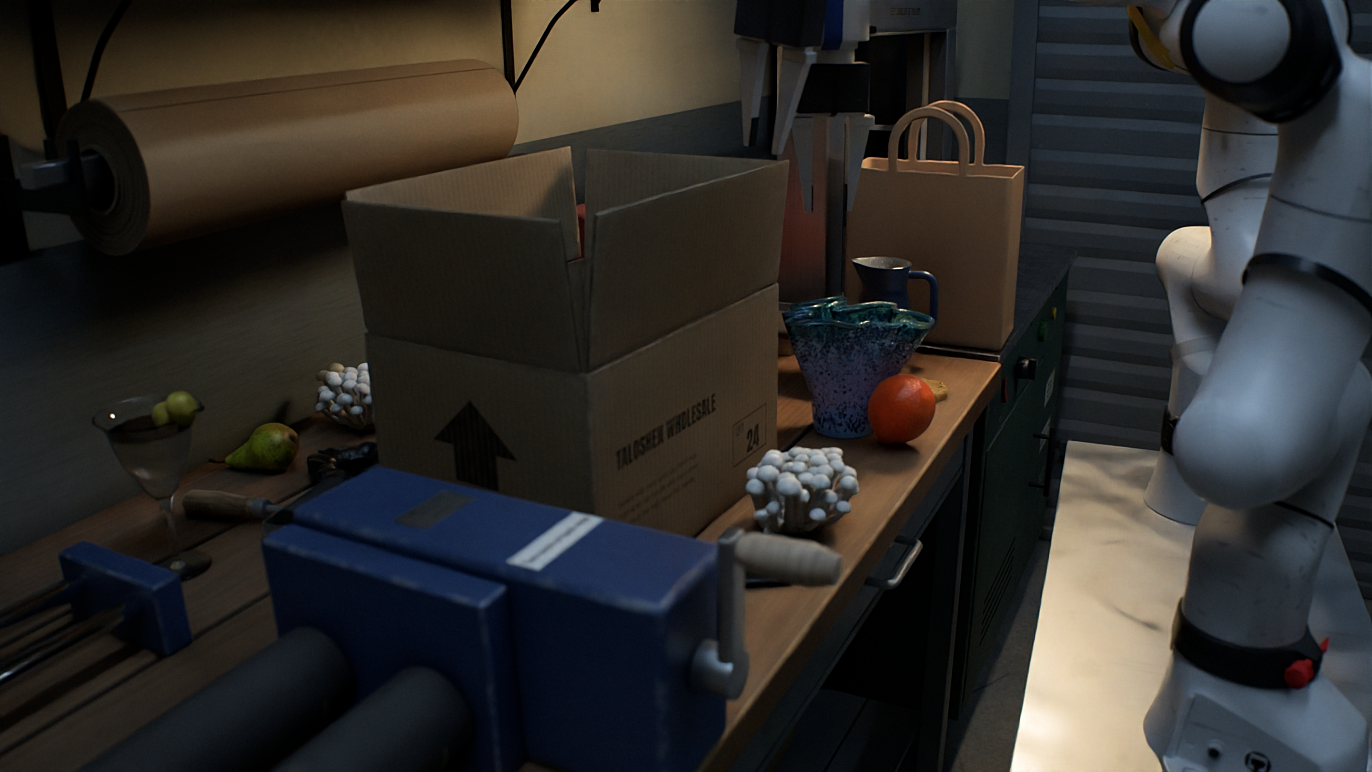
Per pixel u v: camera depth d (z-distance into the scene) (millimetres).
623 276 904
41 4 1027
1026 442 2117
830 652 1129
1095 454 1676
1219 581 918
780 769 1694
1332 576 1294
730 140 2525
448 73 1364
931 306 1571
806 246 1760
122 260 1161
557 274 865
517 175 1189
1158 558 1354
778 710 1003
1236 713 921
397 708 688
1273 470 801
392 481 852
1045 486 2210
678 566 718
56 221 1083
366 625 754
